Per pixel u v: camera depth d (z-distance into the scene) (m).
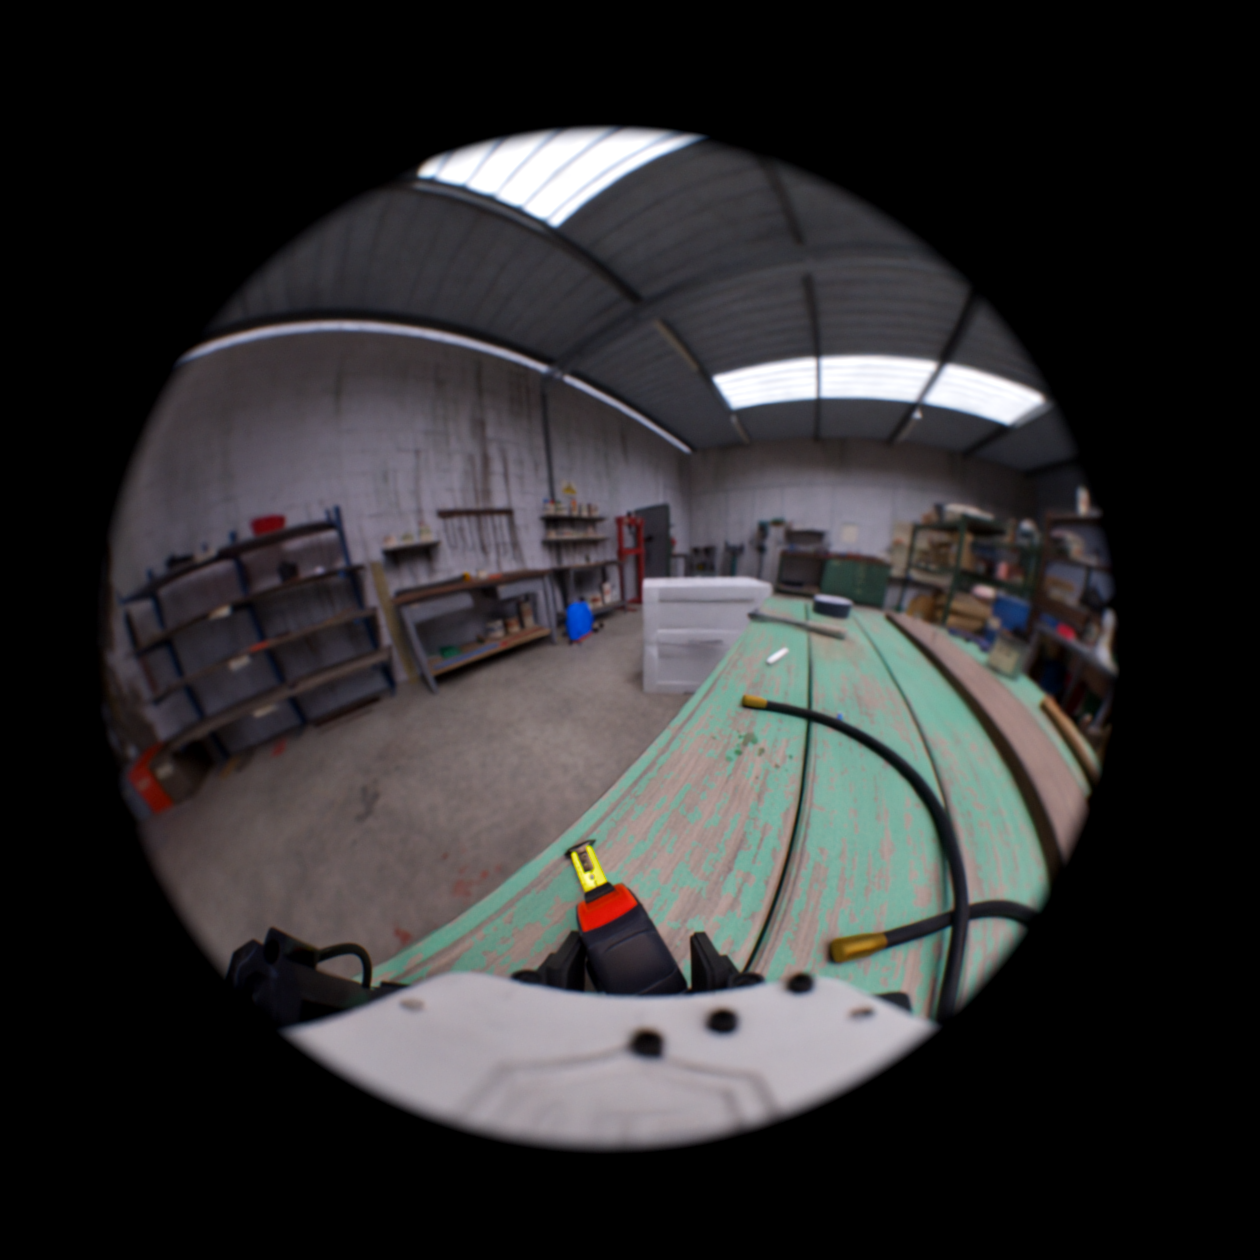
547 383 2.176
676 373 2.218
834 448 2.978
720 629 1.317
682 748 0.230
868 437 2.442
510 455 2.194
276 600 1.008
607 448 3.161
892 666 0.302
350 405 0.983
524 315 1.218
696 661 1.428
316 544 1.174
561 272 0.798
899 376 0.923
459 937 0.080
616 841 0.149
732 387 2.369
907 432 1.753
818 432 2.777
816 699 0.268
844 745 0.190
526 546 2.643
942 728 0.154
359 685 1.626
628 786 0.194
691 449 4.728
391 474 1.458
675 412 3.266
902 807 0.108
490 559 2.363
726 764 0.203
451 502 1.918
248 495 0.637
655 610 1.345
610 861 0.135
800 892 0.090
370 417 1.147
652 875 0.123
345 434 1.061
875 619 0.543
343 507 1.258
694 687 1.496
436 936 0.077
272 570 0.943
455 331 1.160
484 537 2.255
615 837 0.152
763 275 0.500
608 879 0.123
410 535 1.625
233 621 0.738
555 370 1.920
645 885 0.118
